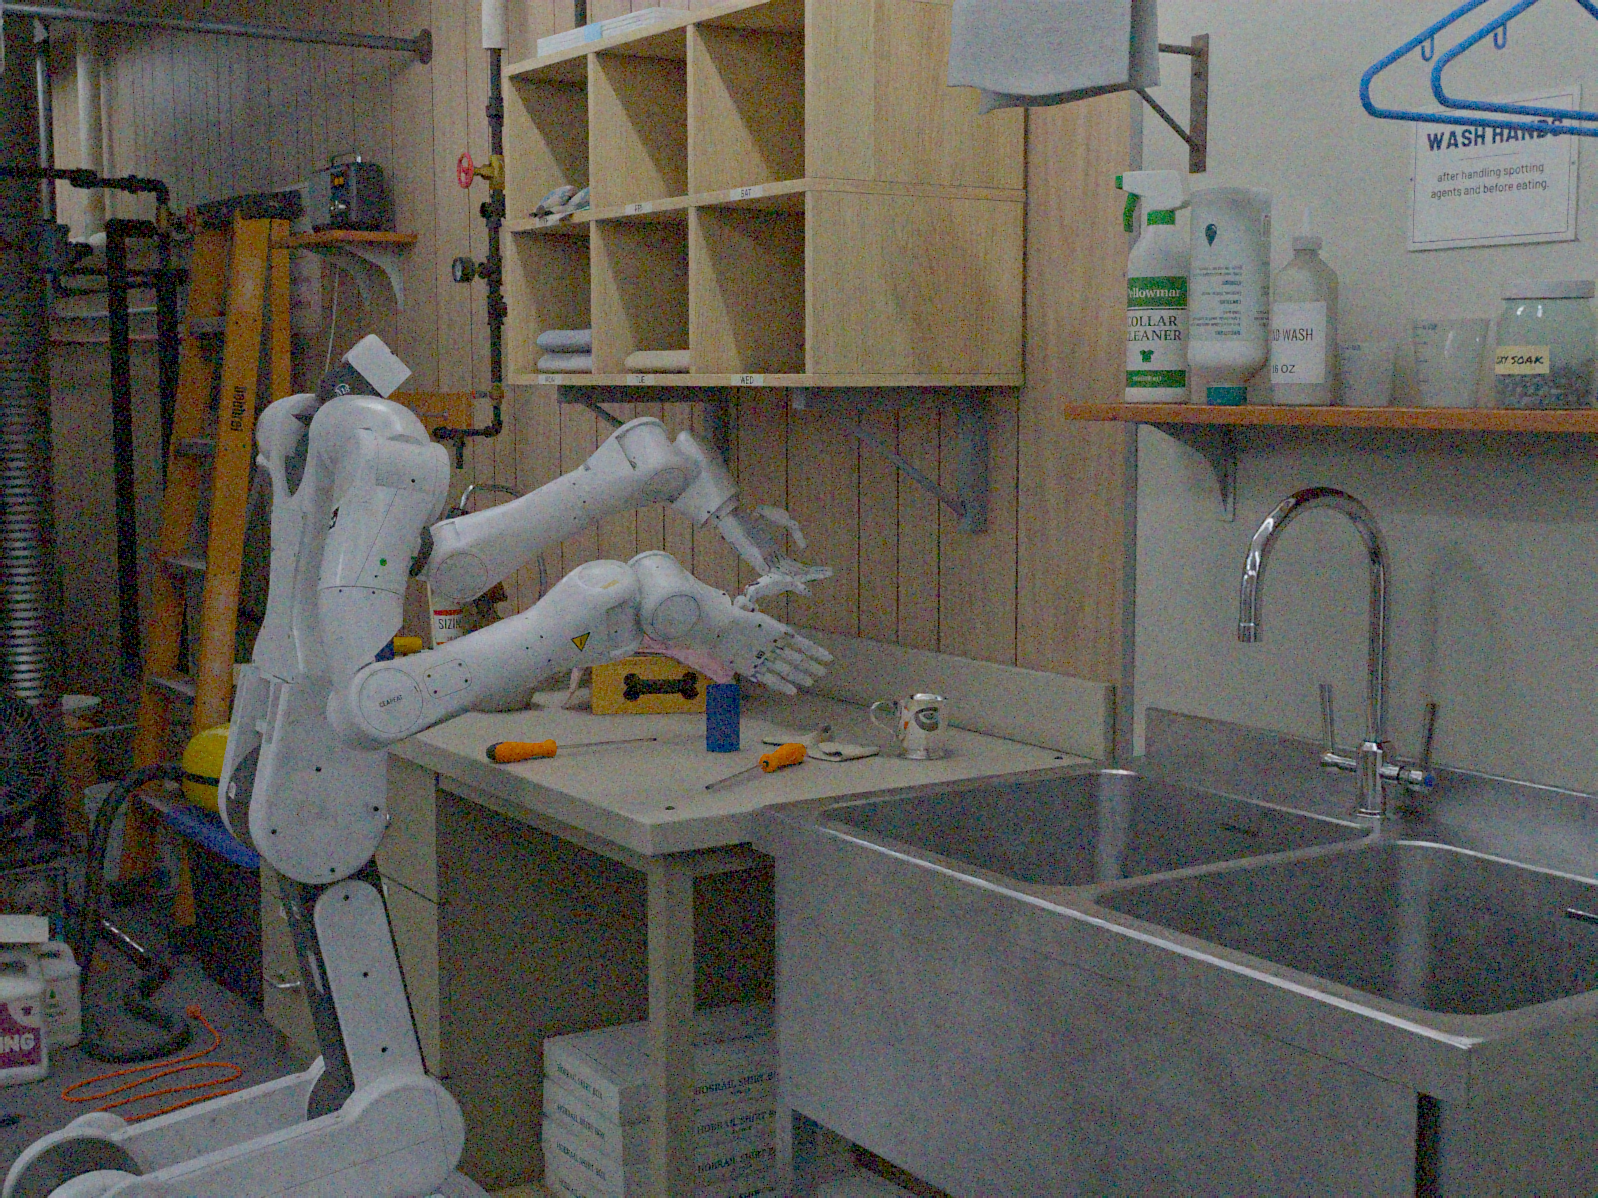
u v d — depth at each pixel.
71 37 6.838
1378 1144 1.573
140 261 6.325
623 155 3.099
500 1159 3.031
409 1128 2.548
